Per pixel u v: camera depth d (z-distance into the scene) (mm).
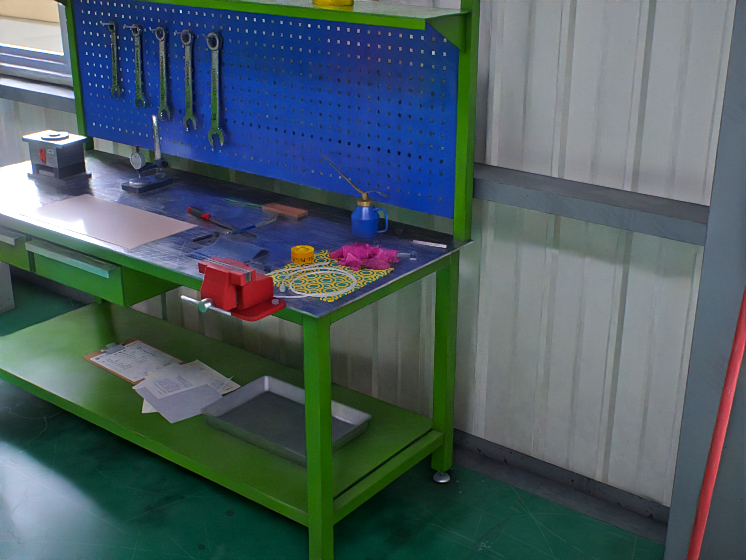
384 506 3081
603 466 3081
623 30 2652
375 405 3273
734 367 2086
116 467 3283
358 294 2527
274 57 3438
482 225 3093
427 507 3076
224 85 3605
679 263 2748
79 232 2964
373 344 3532
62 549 2877
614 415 3020
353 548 2885
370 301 2624
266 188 3651
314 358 2505
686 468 2359
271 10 2794
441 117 2827
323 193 3471
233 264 2371
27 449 3385
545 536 2941
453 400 3112
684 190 2678
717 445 2119
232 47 3247
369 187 3065
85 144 3867
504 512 3053
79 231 2972
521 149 2947
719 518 2345
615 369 2961
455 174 2843
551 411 3159
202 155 3488
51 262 3111
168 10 3380
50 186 3421
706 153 2612
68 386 3391
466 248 3177
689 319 2761
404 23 2534
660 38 2597
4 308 4458
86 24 3667
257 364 3550
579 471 3161
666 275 2782
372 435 3095
